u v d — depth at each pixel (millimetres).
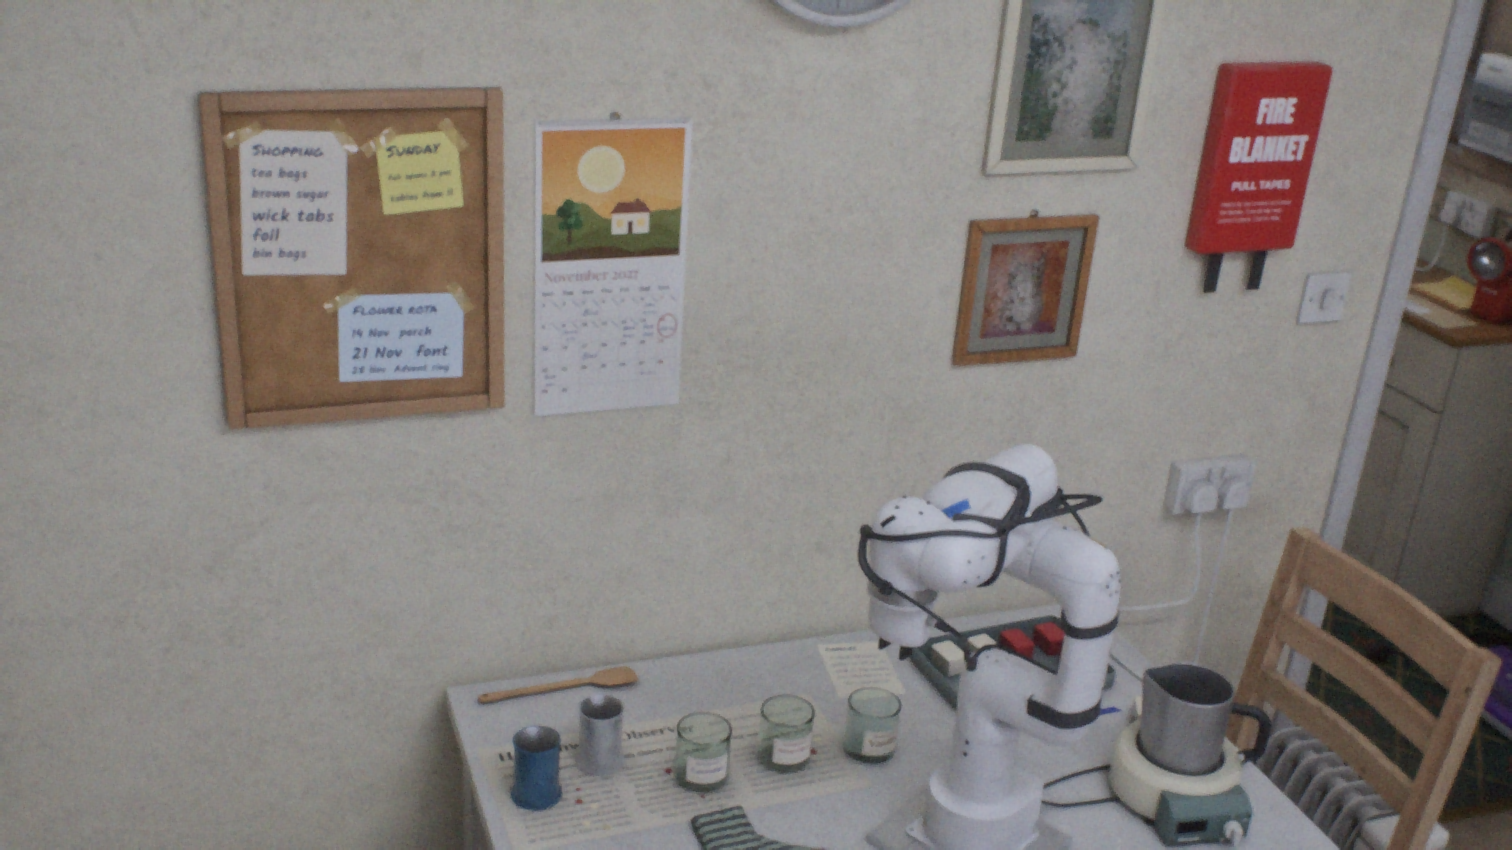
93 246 1910
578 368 2190
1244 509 2726
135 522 2079
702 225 2161
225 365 2003
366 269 2017
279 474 2116
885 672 2428
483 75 1975
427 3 1915
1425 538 4015
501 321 2100
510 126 2014
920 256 2295
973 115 2224
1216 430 2627
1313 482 2752
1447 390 3817
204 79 1869
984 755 1964
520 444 2215
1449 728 2241
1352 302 2603
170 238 1936
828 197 2206
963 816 1984
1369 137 2469
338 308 2026
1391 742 3638
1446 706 2245
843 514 2450
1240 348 2568
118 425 2015
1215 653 2857
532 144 2034
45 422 1983
